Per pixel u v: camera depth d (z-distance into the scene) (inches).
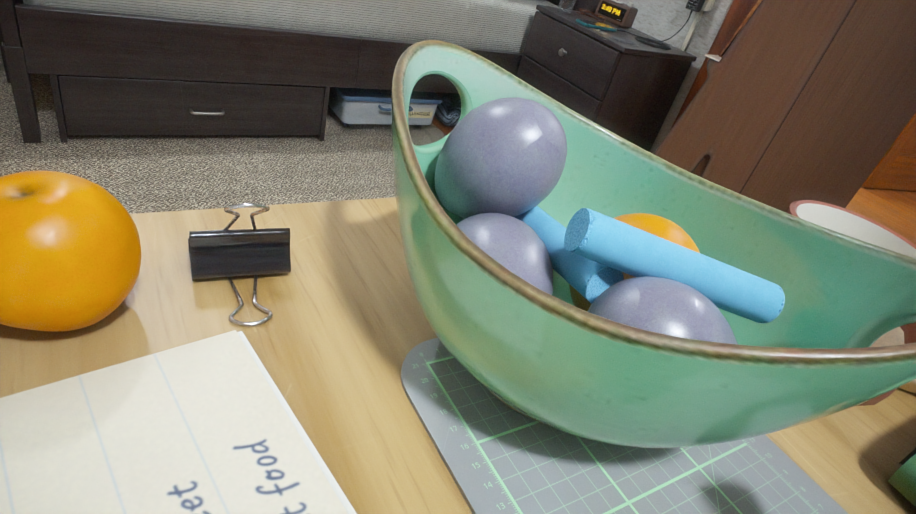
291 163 76.70
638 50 74.74
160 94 69.60
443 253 8.04
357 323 11.59
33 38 59.91
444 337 9.02
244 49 71.10
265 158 76.14
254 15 71.02
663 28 86.99
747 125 48.20
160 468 7.87
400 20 80.79
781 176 53.60
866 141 63.69
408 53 10.58
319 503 8.00
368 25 79.04
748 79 47.44
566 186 13.46
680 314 8.06
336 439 9.20
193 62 69.13
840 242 9.78
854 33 43.74
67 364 9.16
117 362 9.43
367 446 9.23
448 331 8.71
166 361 9.40
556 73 85.55
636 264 9.05
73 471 7.55
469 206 10.91
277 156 77.40
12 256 8.06
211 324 10.63
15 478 7.29
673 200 12.59
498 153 10.01
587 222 8.82
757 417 7.26
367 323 11.66
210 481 7.89
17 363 8.96
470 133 10.31
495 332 7.78
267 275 12.17
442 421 9.89
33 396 8.31
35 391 8.38
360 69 80.38
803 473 10.88
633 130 85.22
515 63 92.97
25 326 8.73
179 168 68.99
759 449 11.15
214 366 9.55
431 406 10.11
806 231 10.37
